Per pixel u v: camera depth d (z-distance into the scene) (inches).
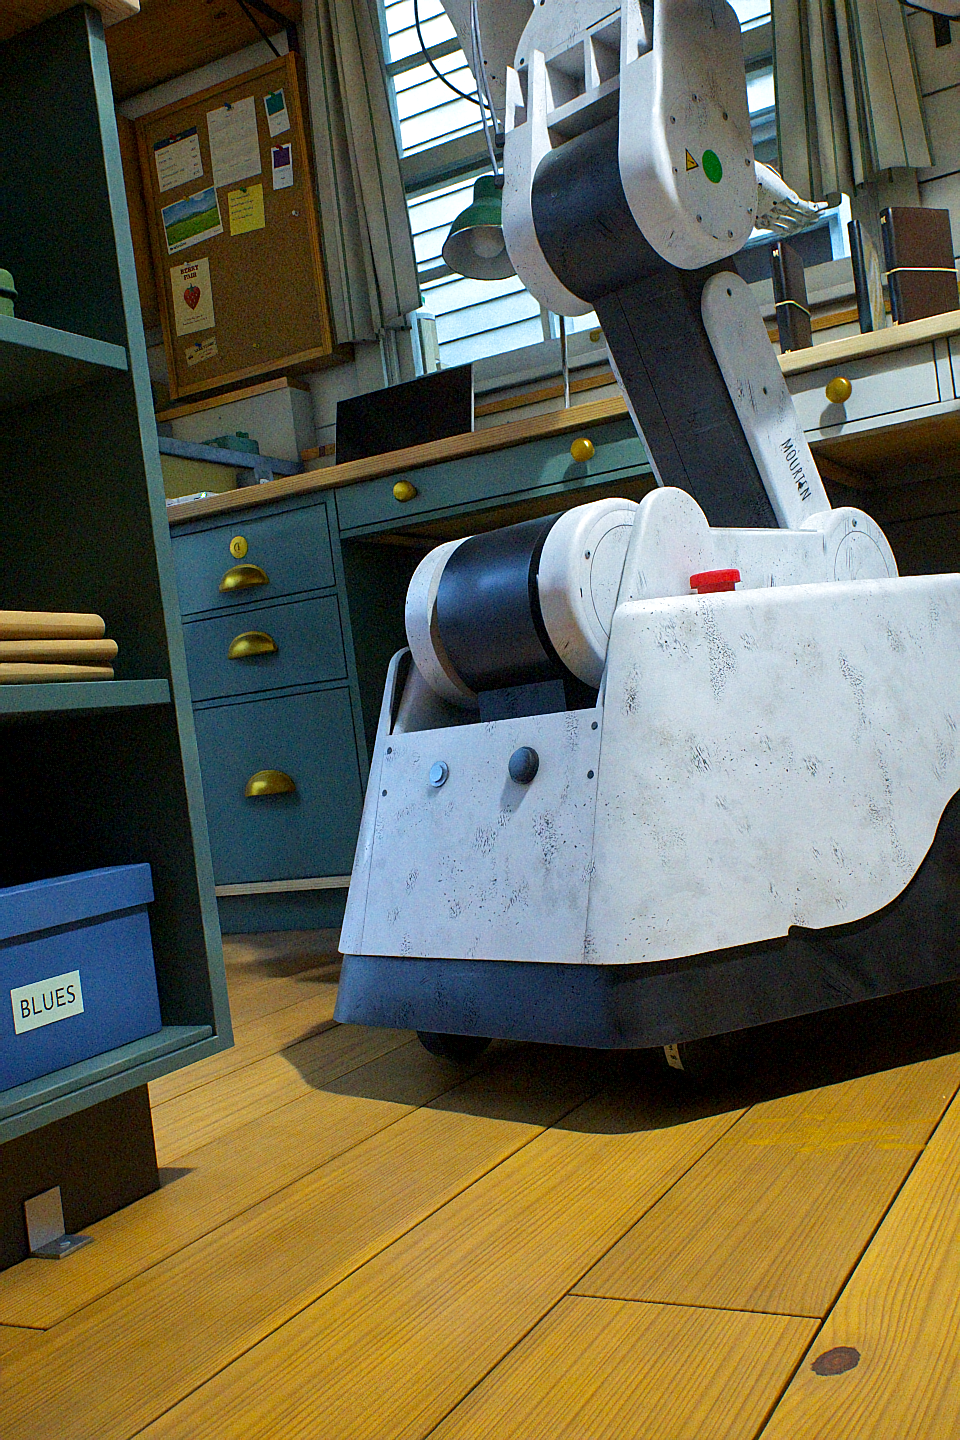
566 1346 26.04
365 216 109.65
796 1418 22.48
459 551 47.16
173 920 39.63
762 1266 28.50
